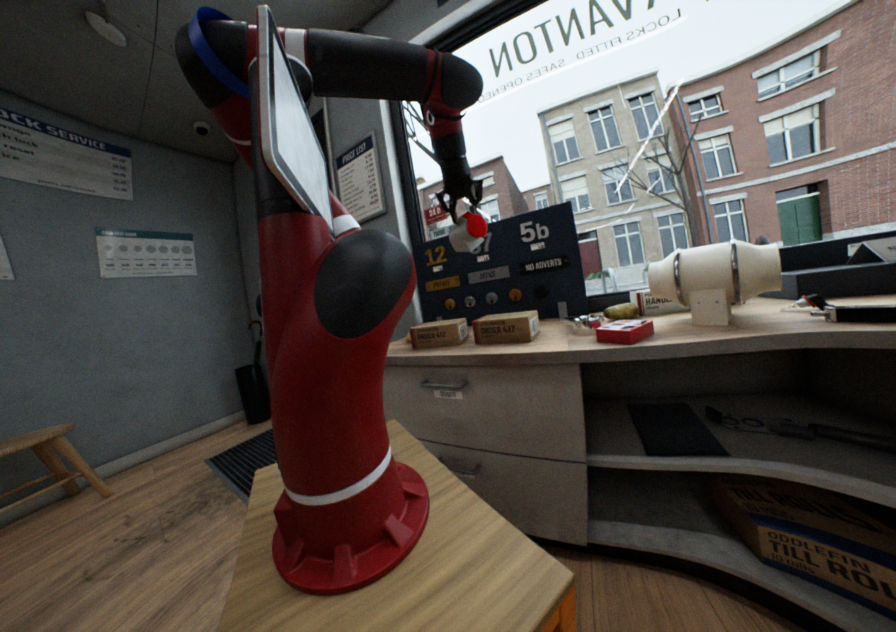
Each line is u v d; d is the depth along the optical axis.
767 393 0.544
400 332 1.225
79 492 1.031
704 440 0.465
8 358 0.964
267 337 0.239
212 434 1.657
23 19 0.866
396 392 0.764
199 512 0.861
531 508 0.580
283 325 0.235
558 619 0.163
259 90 0.157
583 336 0.580
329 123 1.332
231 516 0.846
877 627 0.335
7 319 0.972
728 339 0.351
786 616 0.379
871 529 0.368
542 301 0.907
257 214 0.246
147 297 1.449
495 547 0.220
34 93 1.068
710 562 0.397
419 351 0.744
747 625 0.374
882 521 0.433
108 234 1.272
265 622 0.163
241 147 0.391
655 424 0.579
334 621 0.163
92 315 1.182
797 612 0.372
